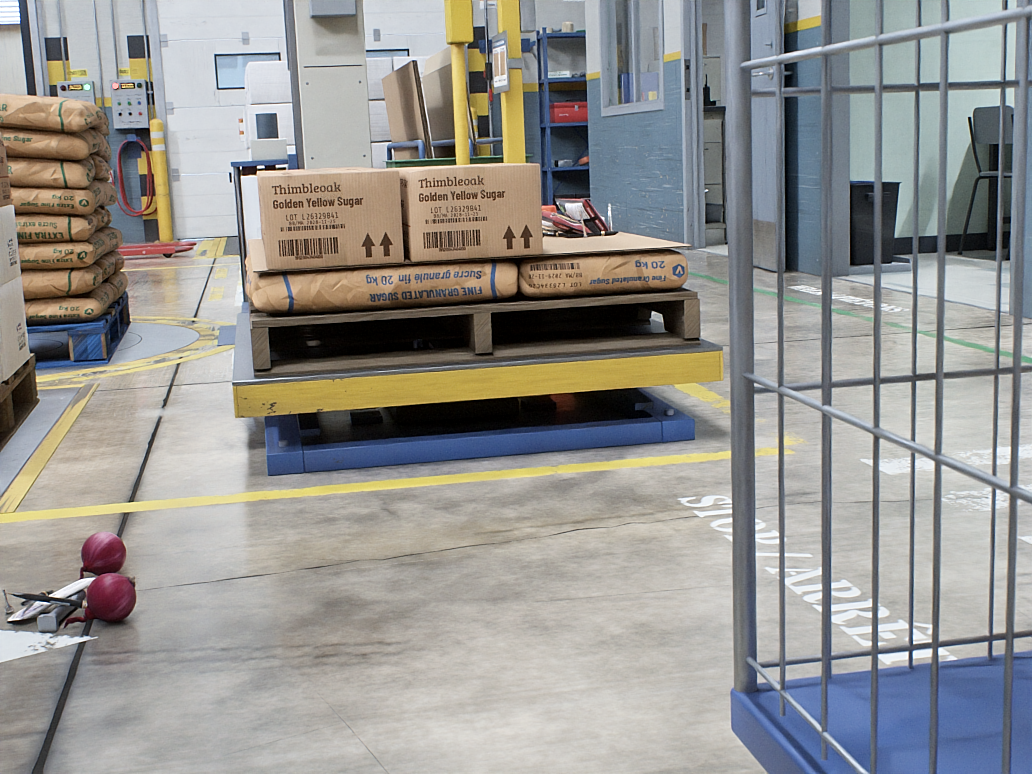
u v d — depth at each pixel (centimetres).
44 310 457.3
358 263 288.0
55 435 342.8
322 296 287.3
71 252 454.1
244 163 511.3
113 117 1156.5
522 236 293.9
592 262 298.5
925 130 738.5
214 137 1178.0
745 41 105.5
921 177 742.7
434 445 295.9
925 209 746.3
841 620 188.7
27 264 452.7
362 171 286.7
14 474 300.5
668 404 324.9
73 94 1147.2
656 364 299.5
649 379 299.8
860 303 540.6
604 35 1015.3
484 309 294.3
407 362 292.9
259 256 326.0
